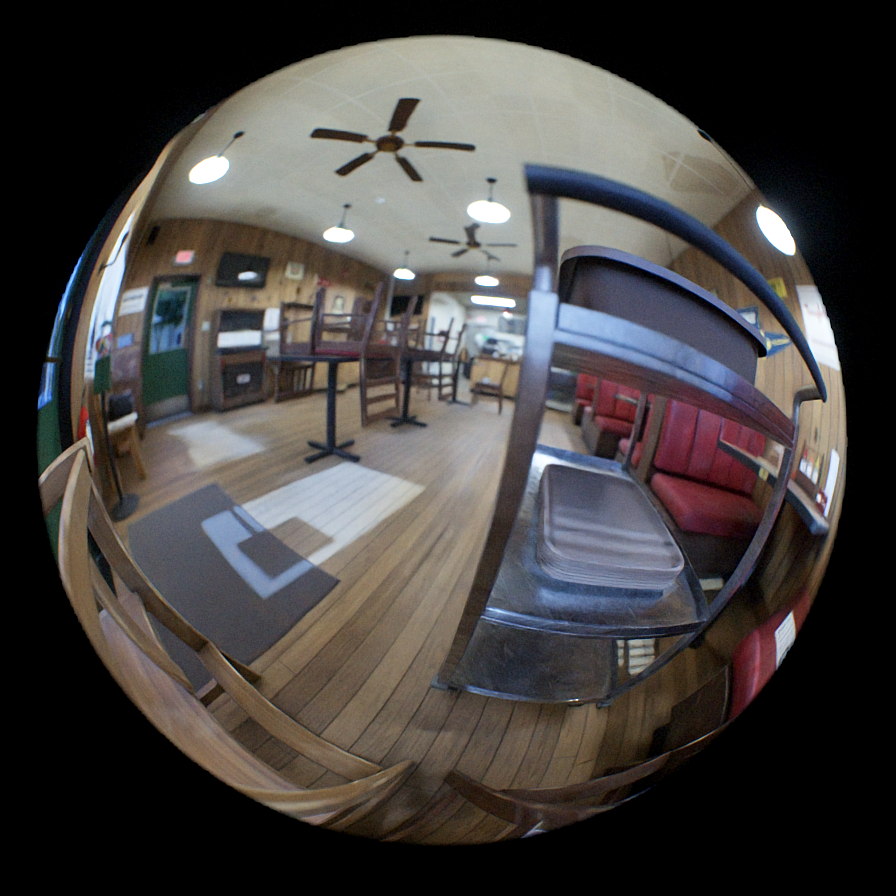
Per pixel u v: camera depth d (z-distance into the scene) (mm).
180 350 1984
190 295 1785
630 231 1710
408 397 2901
